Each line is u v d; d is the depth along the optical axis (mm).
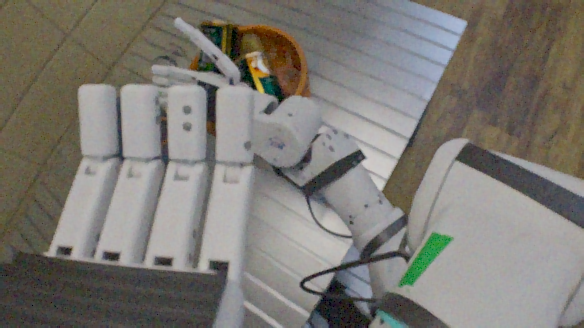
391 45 721
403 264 451
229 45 614
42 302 74
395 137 648
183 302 81
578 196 175
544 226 176
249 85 595
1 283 76
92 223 116
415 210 229
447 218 204
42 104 897
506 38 1492
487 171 209
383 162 638
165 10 882
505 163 209
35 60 815
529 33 1477
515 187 194
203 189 132
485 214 198
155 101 126
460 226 195
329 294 390
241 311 97
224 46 608
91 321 69
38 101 881
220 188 124
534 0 1527
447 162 223
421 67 684
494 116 1390
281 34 647
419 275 179
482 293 154
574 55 1397
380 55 710
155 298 82
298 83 665
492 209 197
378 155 644
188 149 126
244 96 122
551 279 155
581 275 159
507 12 1534
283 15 794
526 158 1309
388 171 631
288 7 805
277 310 590
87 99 121
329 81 727
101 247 110
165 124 669
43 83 869
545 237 174
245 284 615
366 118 673
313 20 772
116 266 91
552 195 182
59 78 909
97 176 124
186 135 125
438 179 220
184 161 130
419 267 185
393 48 710
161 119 612
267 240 633
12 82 784
